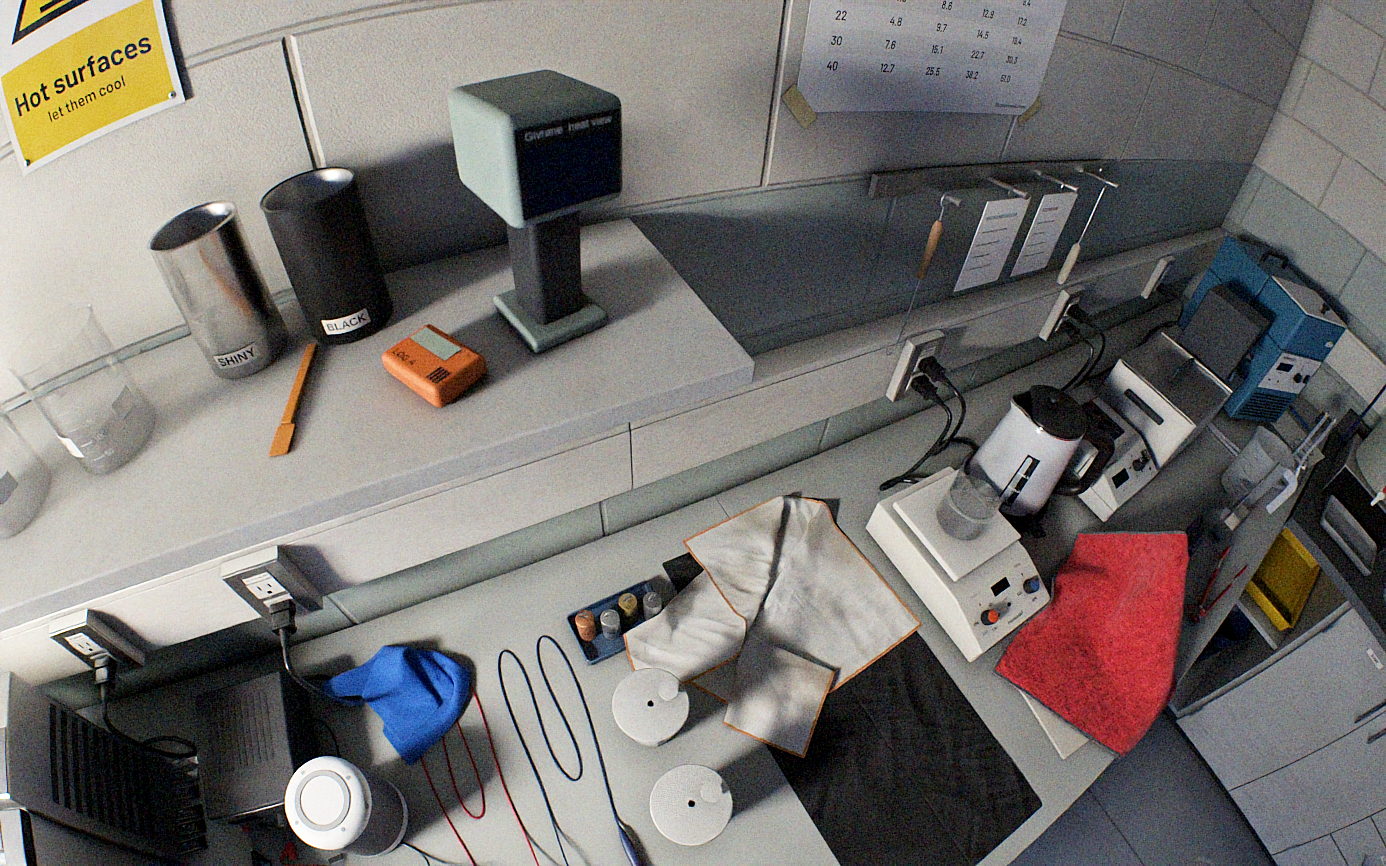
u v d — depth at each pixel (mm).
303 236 310
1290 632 1081
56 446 282
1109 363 1305
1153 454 997
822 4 459
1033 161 764
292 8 280
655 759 655
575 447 646
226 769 491
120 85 238
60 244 271
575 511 810
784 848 586
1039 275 999
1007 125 684
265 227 369
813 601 823
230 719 534
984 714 707
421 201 425
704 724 691
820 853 582
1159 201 1080
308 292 340
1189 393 968
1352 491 1043
